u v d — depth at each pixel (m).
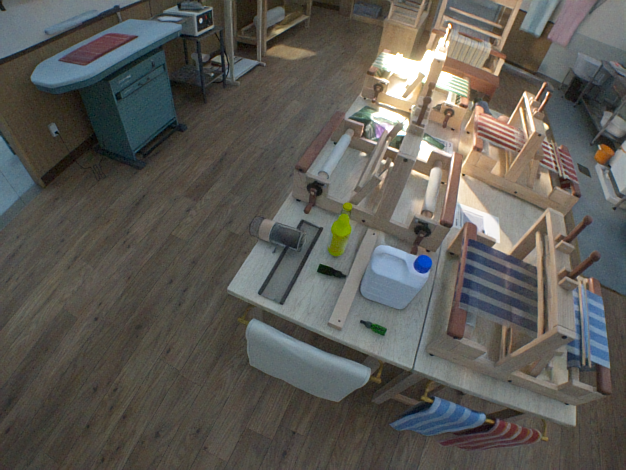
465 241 0.966
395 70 1.637
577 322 0.824
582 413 1.478
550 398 0.848
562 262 0.728
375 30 4.537
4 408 1.208
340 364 0.921
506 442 0.892
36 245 1.767
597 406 1.504
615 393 1.554
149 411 1.339
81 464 1.141
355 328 0.945
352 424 1.414
